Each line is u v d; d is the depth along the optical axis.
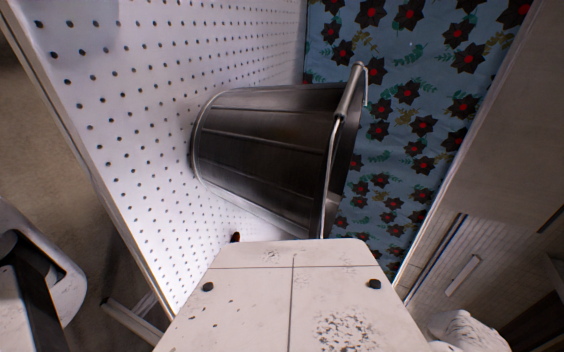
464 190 1.703
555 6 1.077
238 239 0.634
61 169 0.855
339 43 0.778
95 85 0.257
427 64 0.700
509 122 1.379
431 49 0.682
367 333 0.065
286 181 0.308
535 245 4.168
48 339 0.393
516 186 1.544
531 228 1.645
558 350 4.064
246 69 0.518
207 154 0.382
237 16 0.448
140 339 1.437
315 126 0.295
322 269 0.098
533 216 1.598
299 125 0.305
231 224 0.627
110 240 1.099
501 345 0.078
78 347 1.079
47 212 0.847
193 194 0.453
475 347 0.072
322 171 0.264
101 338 1.180
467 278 5.190
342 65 0.799
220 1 0.398
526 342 4.836
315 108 0.308
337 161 0.560
